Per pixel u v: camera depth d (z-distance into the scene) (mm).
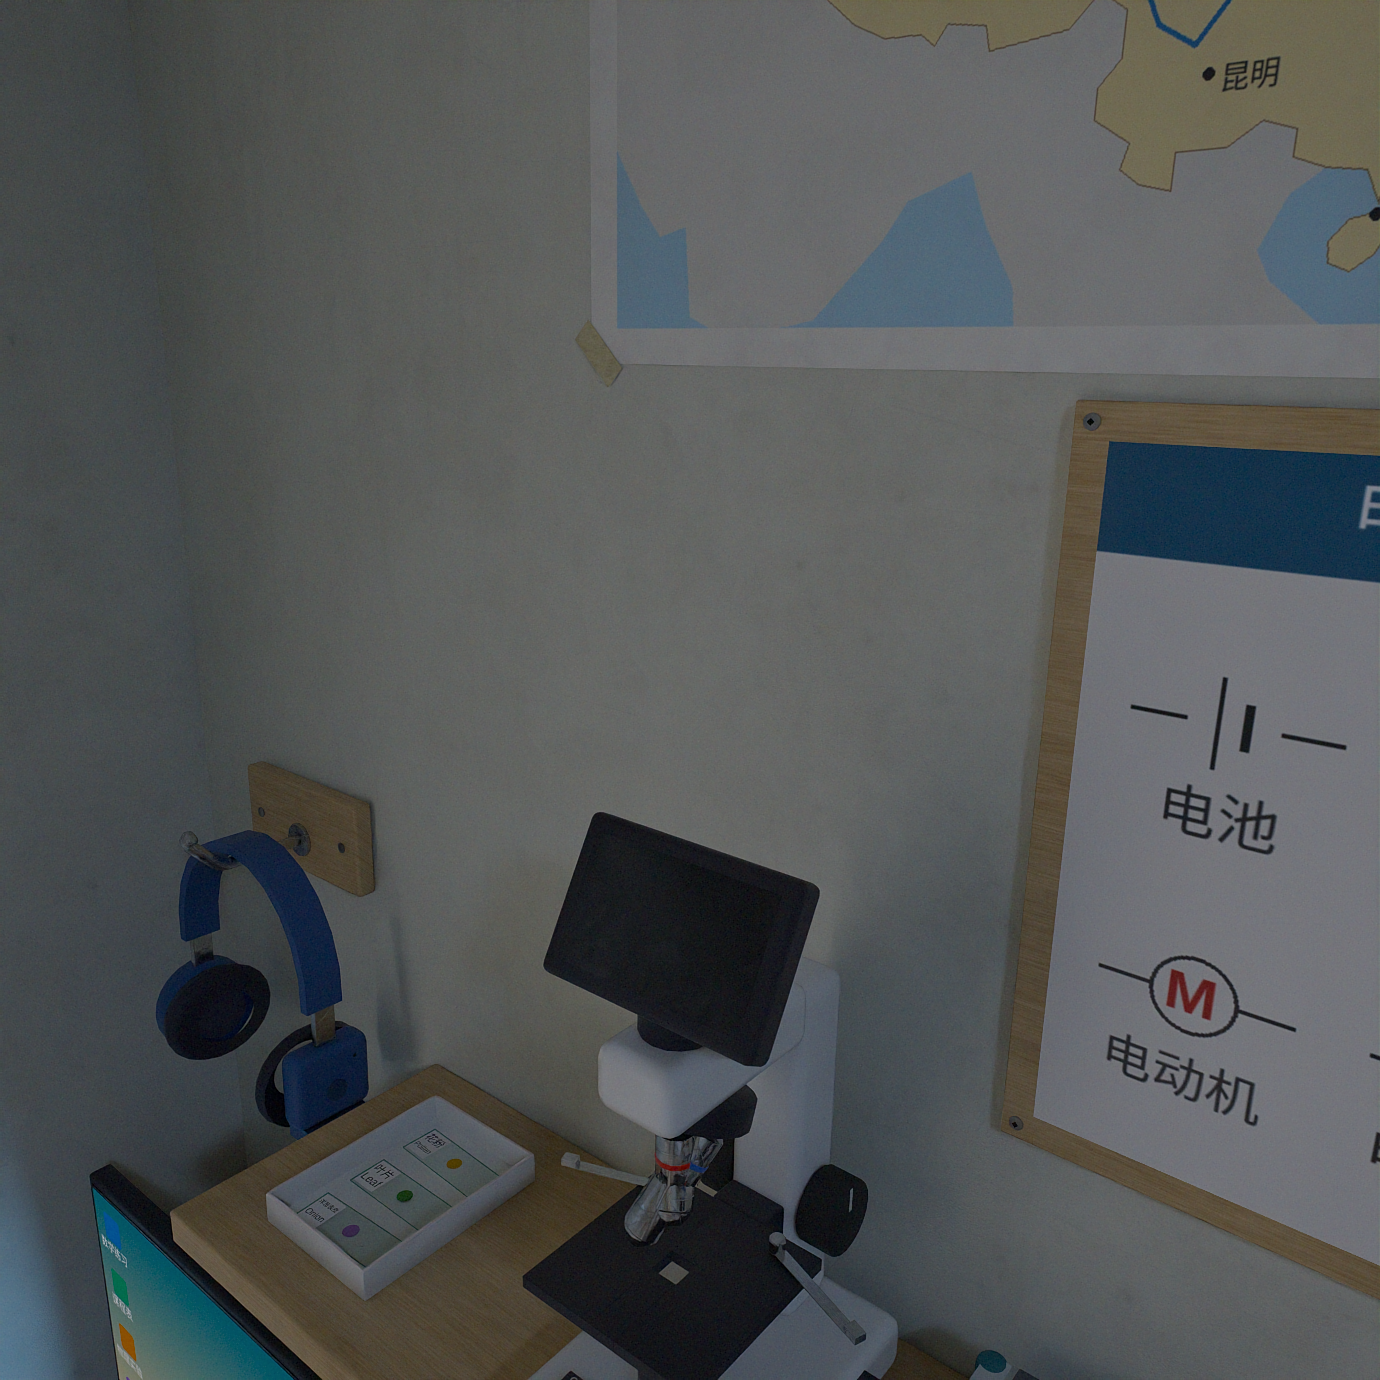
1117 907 480
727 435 566
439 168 655
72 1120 939
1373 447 390
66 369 831
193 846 796
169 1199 1022
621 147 570
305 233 744
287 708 874
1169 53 411
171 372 882
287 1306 623
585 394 620
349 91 690
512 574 685
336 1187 709
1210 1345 501
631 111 562
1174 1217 500
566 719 680
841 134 495
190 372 865
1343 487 398
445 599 729
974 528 494
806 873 590
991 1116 548
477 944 781
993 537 489
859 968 580
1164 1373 518
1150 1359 521
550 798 704
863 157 491
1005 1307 566
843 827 569
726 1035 435
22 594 836
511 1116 781
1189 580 436
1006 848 515
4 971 875
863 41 481
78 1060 934
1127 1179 502
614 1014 706
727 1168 582
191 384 868
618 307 592
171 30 792
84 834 903
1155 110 417
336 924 892
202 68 778
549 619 672
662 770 639
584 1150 752
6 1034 885
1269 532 415
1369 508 394
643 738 644
